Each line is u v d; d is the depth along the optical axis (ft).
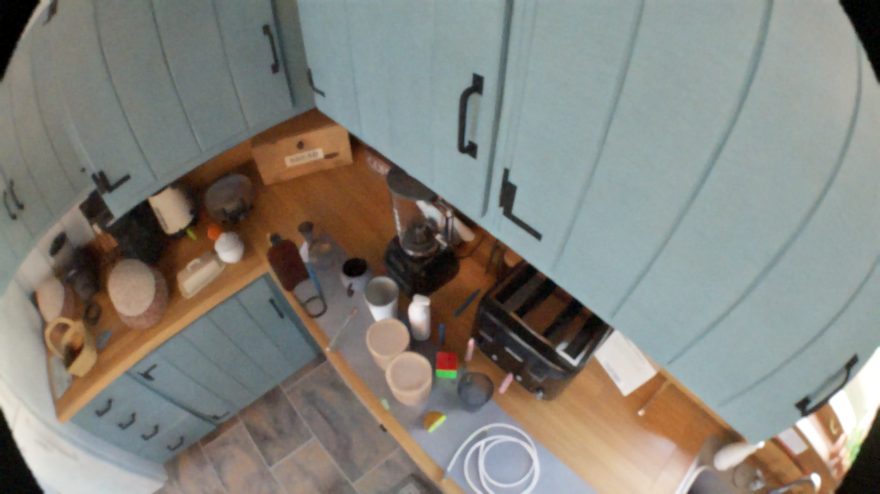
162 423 3.595
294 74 2.757
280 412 5.241
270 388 5.104
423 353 2.973
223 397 4.351
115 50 1.427
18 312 1.905
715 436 2.280
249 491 4.266
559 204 1.465
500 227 1.872
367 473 4.696
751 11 0.497
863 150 0.338
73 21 0.919
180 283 3.141
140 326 2.800
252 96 2.539
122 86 1.640
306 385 5.598
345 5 1.790
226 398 4.413
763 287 0.858
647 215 1.146
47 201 1.926
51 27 0.703
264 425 5.059
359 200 4.206
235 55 2.212
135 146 1.982
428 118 1.829
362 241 3.789
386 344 2.635
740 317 0.980
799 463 1.515
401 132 2.103
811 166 0.564
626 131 1.045
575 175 1.317
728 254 0.938
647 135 0.991
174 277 3.403
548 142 1.332
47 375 2.182
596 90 1.047
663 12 0.718
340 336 3.049
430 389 2.683
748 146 0.727
